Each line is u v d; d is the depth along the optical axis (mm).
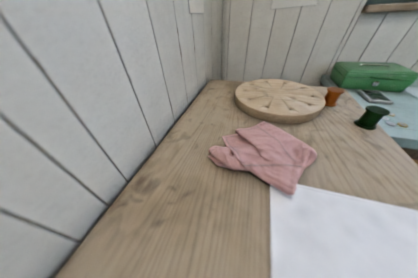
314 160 312
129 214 255
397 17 632
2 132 143
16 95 147
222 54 934
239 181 294
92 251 217
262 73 938
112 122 258
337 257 198
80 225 234
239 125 436
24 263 176
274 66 891
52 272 207
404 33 655
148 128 361
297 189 274
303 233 220
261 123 426
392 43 686
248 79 987
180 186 291
